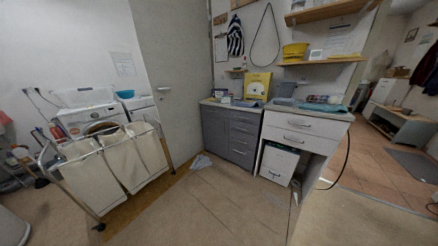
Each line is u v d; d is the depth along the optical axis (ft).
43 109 4.241
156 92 3.214
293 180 3.797
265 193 3.479
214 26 4.067
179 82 3.741
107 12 5.086
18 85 3.633
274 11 2.889
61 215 2.965
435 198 2.644
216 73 4.791
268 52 3.339
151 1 2.565
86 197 2.348
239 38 3.526
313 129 2.313
